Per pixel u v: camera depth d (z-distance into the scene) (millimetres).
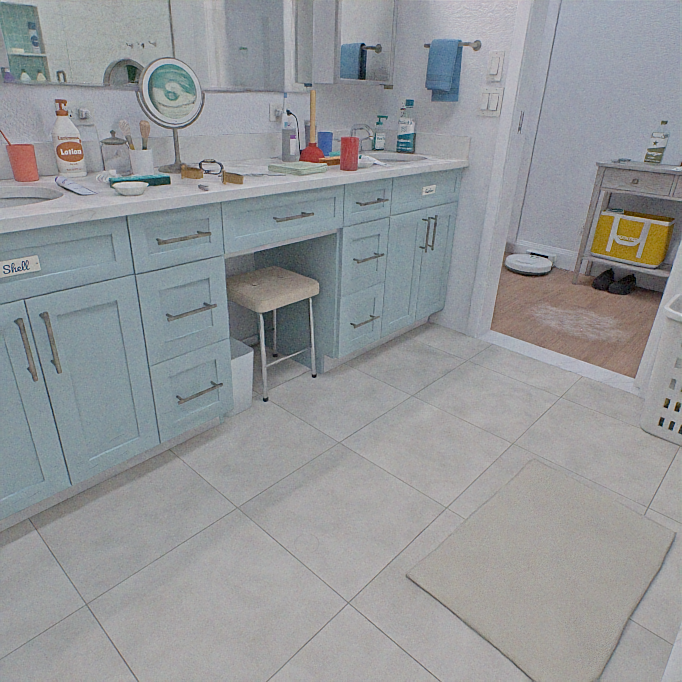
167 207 1346
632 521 1506
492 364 2393
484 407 2058
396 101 2557
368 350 2477
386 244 2154
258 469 1679
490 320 2701
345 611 1228
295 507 1531
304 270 2127
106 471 1602
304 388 2146
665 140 2982
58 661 1099
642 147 3232
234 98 2007
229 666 1102
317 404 2040
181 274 1469
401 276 2330
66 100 1473
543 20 2101
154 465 1680
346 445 1808
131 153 1564
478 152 2343
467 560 1363
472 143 2350
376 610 1233
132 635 1157
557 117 3521
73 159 1559
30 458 1322
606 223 3254
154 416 1560
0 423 1238
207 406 1708
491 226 2394
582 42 3284
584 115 3403
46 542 1384
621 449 1837
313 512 1515
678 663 1128
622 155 3321
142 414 1525
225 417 1939
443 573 1322
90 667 1090
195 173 1601
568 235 3708
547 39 3425
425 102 2450
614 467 1745
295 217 1676
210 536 1421
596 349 2573
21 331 1161
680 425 1836
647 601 1278
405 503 1560
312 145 2083
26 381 1245
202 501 1541
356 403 2055
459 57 2218
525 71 2127
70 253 1231
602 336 2718
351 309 2132
